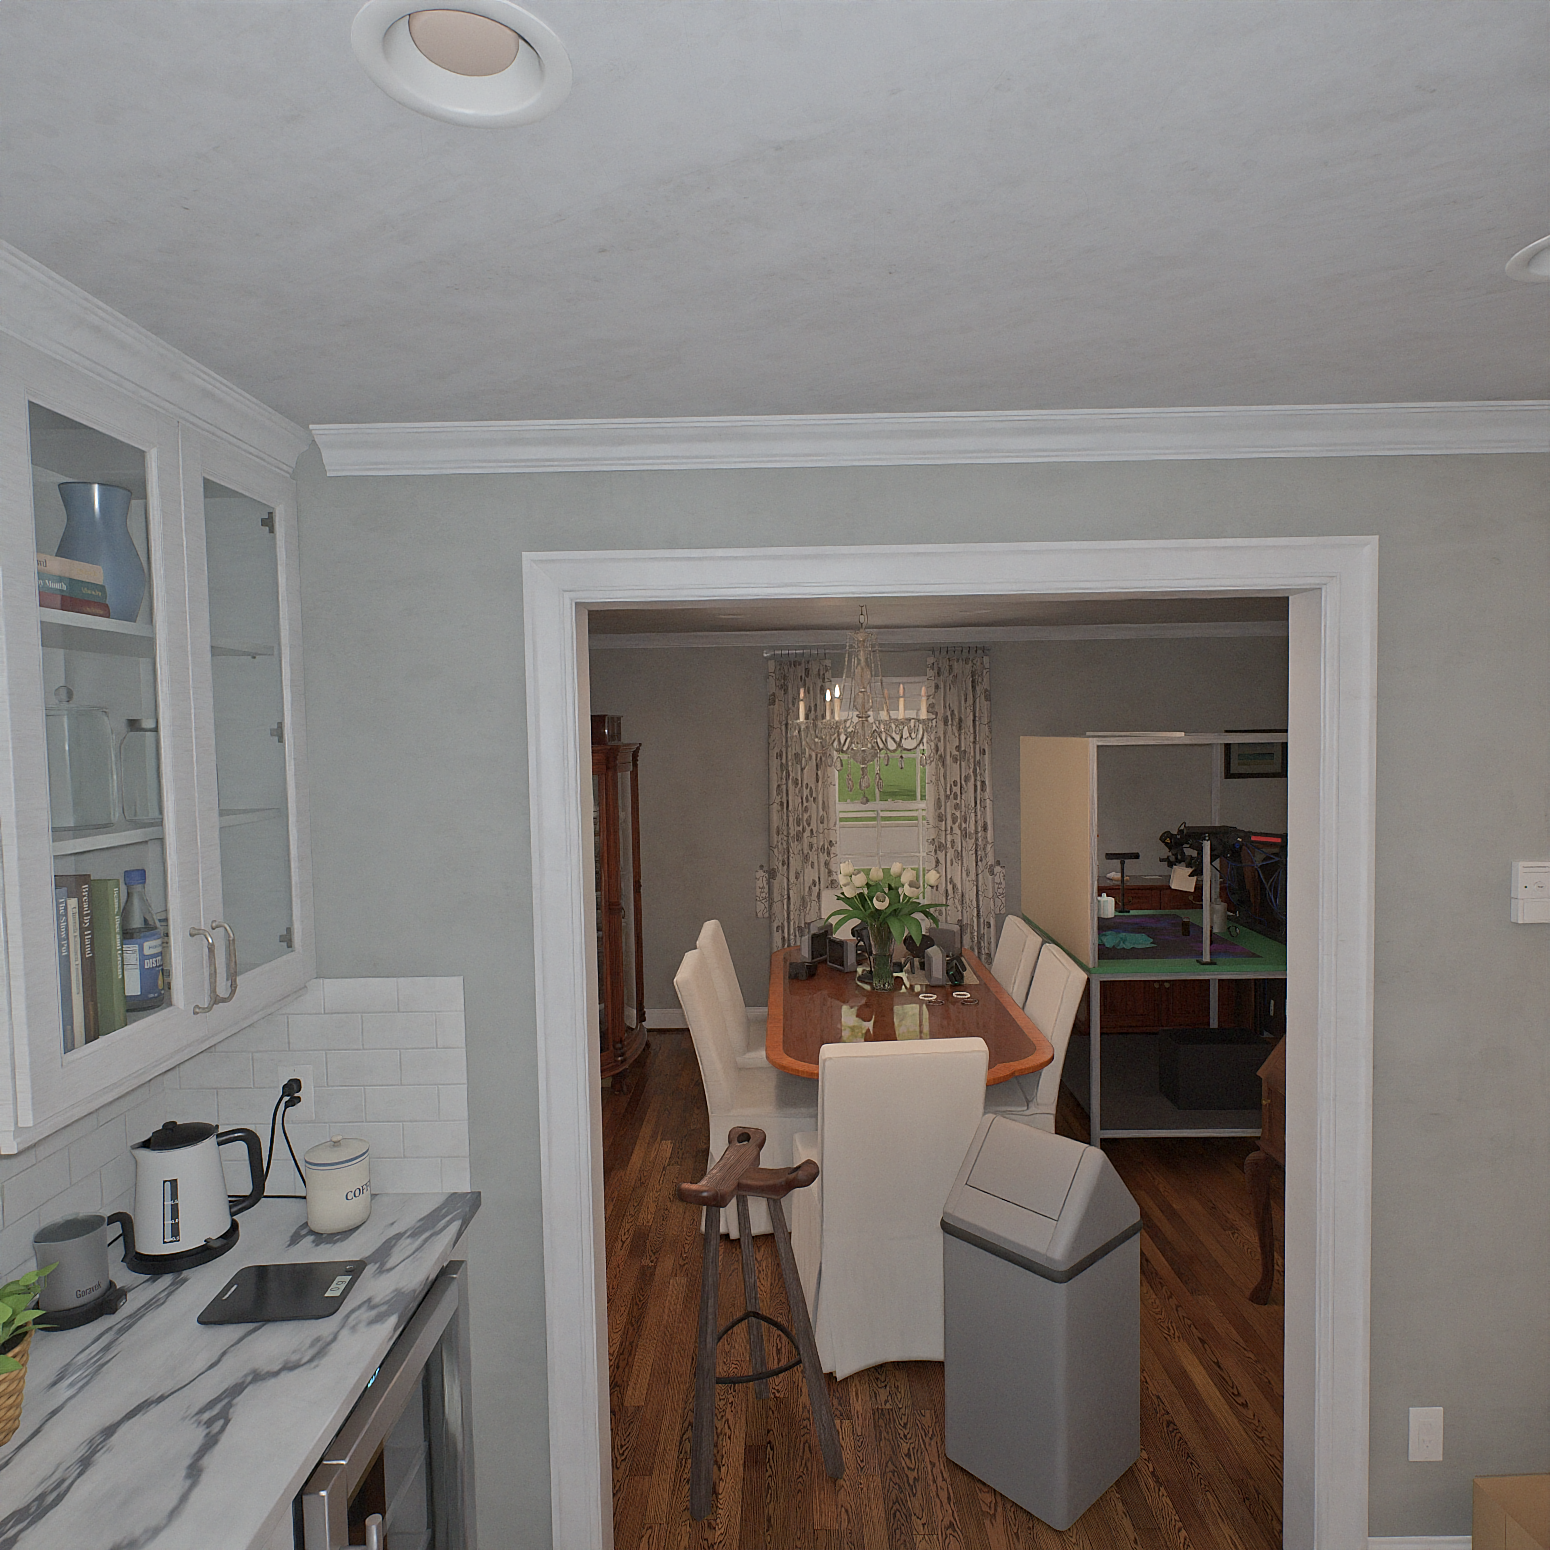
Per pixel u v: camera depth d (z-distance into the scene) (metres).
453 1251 1.980
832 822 6.005
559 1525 2.069
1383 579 1.994
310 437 1.971
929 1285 2.880
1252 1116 4.106
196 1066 2.043
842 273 1.322
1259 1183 3.149
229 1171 2.053
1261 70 0.926
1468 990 2.035
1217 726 6.108
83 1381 1.467
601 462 1.978
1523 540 1.990
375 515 1.994
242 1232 1.903
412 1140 2.049
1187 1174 4.090
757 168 1.072
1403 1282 2.065
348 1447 1.427
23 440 1.271
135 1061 1.466
